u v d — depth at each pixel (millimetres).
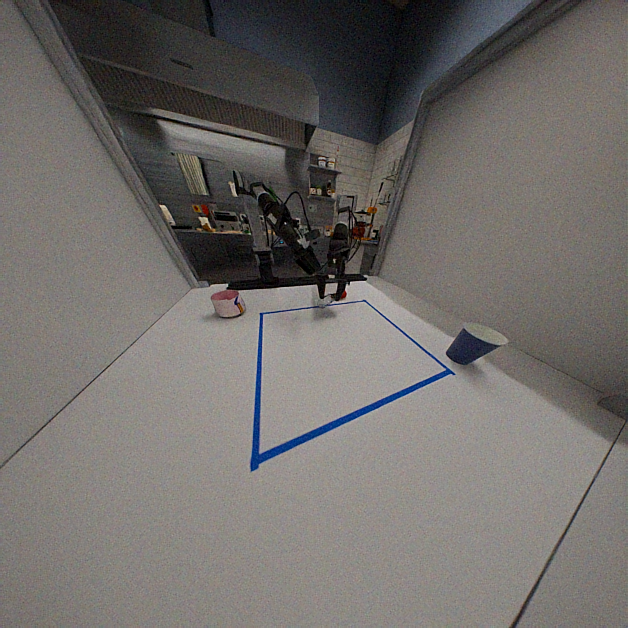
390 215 823
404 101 1671
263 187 485
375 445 240
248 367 349
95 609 130
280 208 408
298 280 830
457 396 321
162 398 279
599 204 322
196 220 2044
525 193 410
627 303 311
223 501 183
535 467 229
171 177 1743
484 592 147
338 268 506
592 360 358
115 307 362
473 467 225
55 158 300
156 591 137
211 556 153
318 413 274
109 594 135
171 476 198
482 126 465
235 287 691
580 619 120
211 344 403
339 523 175
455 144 535
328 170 2017
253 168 1908
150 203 492
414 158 682
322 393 307
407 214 762
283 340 434
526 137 394
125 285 395
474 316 564
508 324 482
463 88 492
